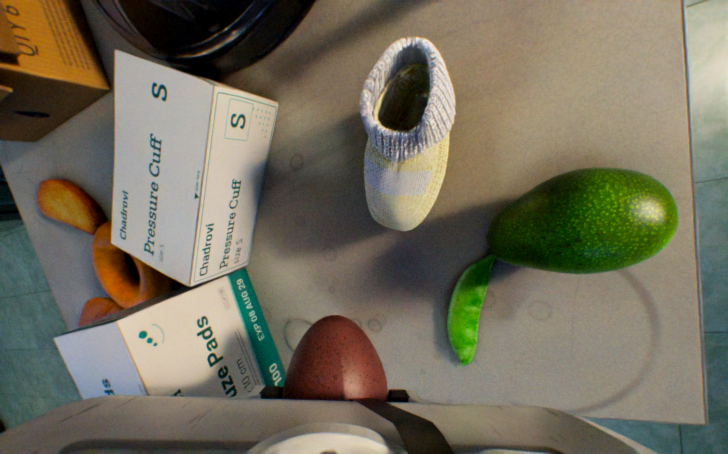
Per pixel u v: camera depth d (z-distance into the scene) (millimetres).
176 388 213
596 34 169
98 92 300
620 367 202
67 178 361
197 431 94
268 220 274
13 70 241
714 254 762
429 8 194
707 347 809
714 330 796
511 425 111
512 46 183
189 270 230
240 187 242
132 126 217
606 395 209
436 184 182
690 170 168
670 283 182
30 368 2254
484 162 203
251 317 286
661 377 195
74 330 222
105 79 299
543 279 206
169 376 211
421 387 258
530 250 164
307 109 237
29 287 1990
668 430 886
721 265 762
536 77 182
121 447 87
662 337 190
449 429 105
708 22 677
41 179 379
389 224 200
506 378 230
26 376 2309
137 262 299
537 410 127
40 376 2226
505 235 175
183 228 222
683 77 161
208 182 211
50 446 82
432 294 236
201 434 93
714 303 784
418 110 207
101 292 389
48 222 395
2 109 287
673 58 160
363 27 210
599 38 169
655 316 189
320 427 72
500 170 200
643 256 141
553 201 151
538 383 223
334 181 243
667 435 889
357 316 264
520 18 179
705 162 730
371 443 69
